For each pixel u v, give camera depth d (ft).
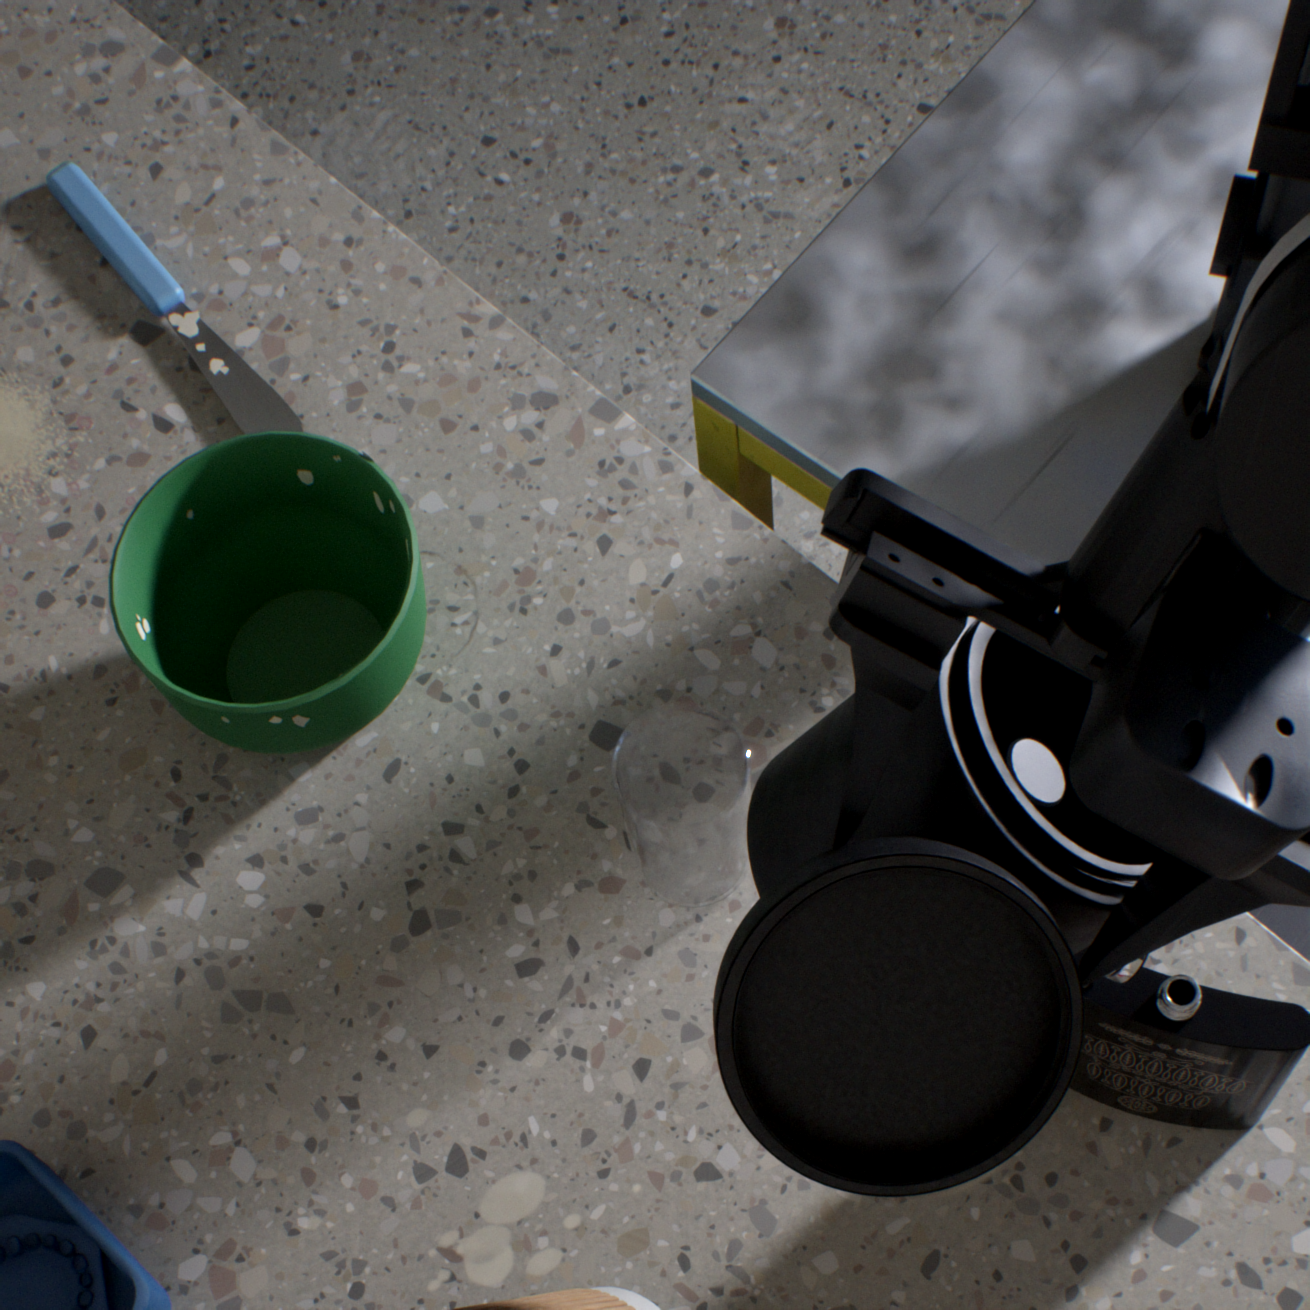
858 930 1.929
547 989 2.848
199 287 3.275
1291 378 1.321
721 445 3.484
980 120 3.470
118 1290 2.755
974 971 1.943
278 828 2.966
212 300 3.264
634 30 7.056
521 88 7.027
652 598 3.021
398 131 7.023
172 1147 2.831
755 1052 1.975
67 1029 2.901
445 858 2.925
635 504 3.073
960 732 1.914
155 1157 2.829
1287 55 1.427
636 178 6.864
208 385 3.215
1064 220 3.392
